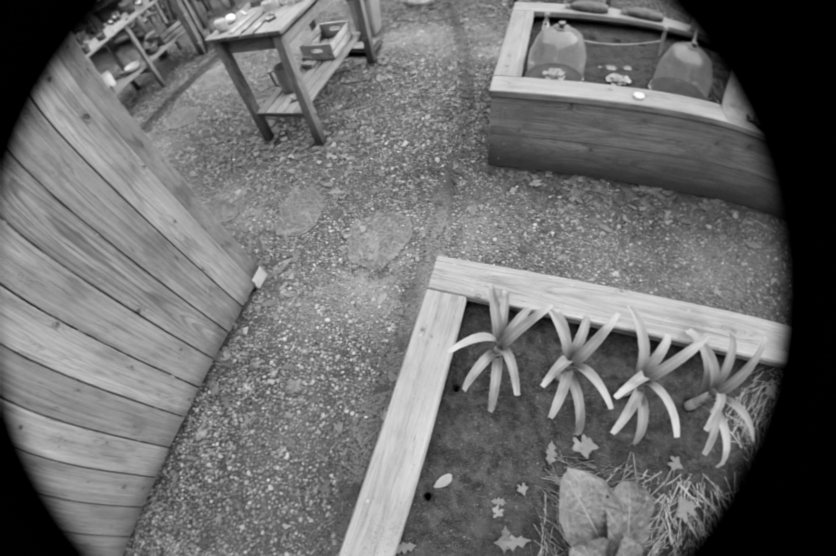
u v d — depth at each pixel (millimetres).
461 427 1051
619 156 1753
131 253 1216
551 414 915
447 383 1123
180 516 1438
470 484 967
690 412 934
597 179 1927
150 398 1399
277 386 1675
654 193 1801
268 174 2488
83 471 1133
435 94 2589
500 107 1769
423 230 1972
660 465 888
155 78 3955
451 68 2731
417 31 3180
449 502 958
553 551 844
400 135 2425
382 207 2116
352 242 2017
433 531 926
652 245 1663
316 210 2200
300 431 1545
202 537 1382
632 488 749
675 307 1008
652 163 1708
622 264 1647
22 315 890
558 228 1818
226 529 1385
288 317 1848
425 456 1030
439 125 2395
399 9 3521
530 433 1006
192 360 1592
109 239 1127
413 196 2103
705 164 1580
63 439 1053
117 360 1232
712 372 819
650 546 791
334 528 1326
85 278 1071
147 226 1257
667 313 1005
